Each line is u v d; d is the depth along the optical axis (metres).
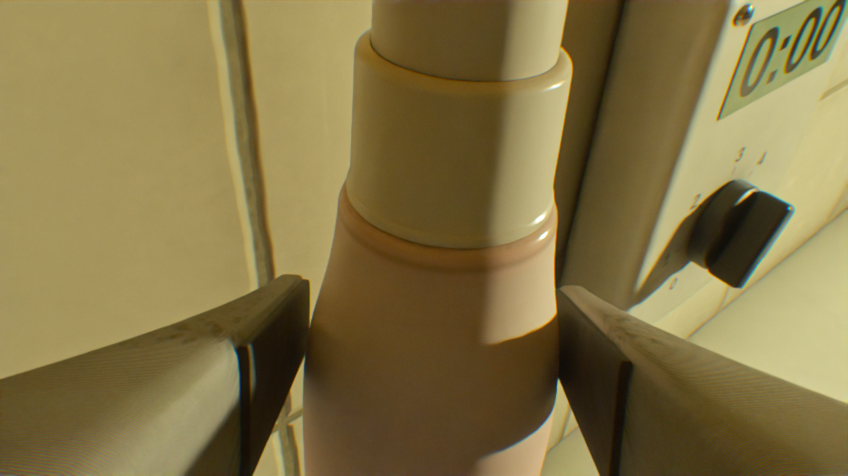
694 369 0.066
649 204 0.204
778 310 0.448
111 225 0.121
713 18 0.168
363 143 0.075
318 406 0.092
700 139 0.195
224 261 0.142
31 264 0.115
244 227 0.141
